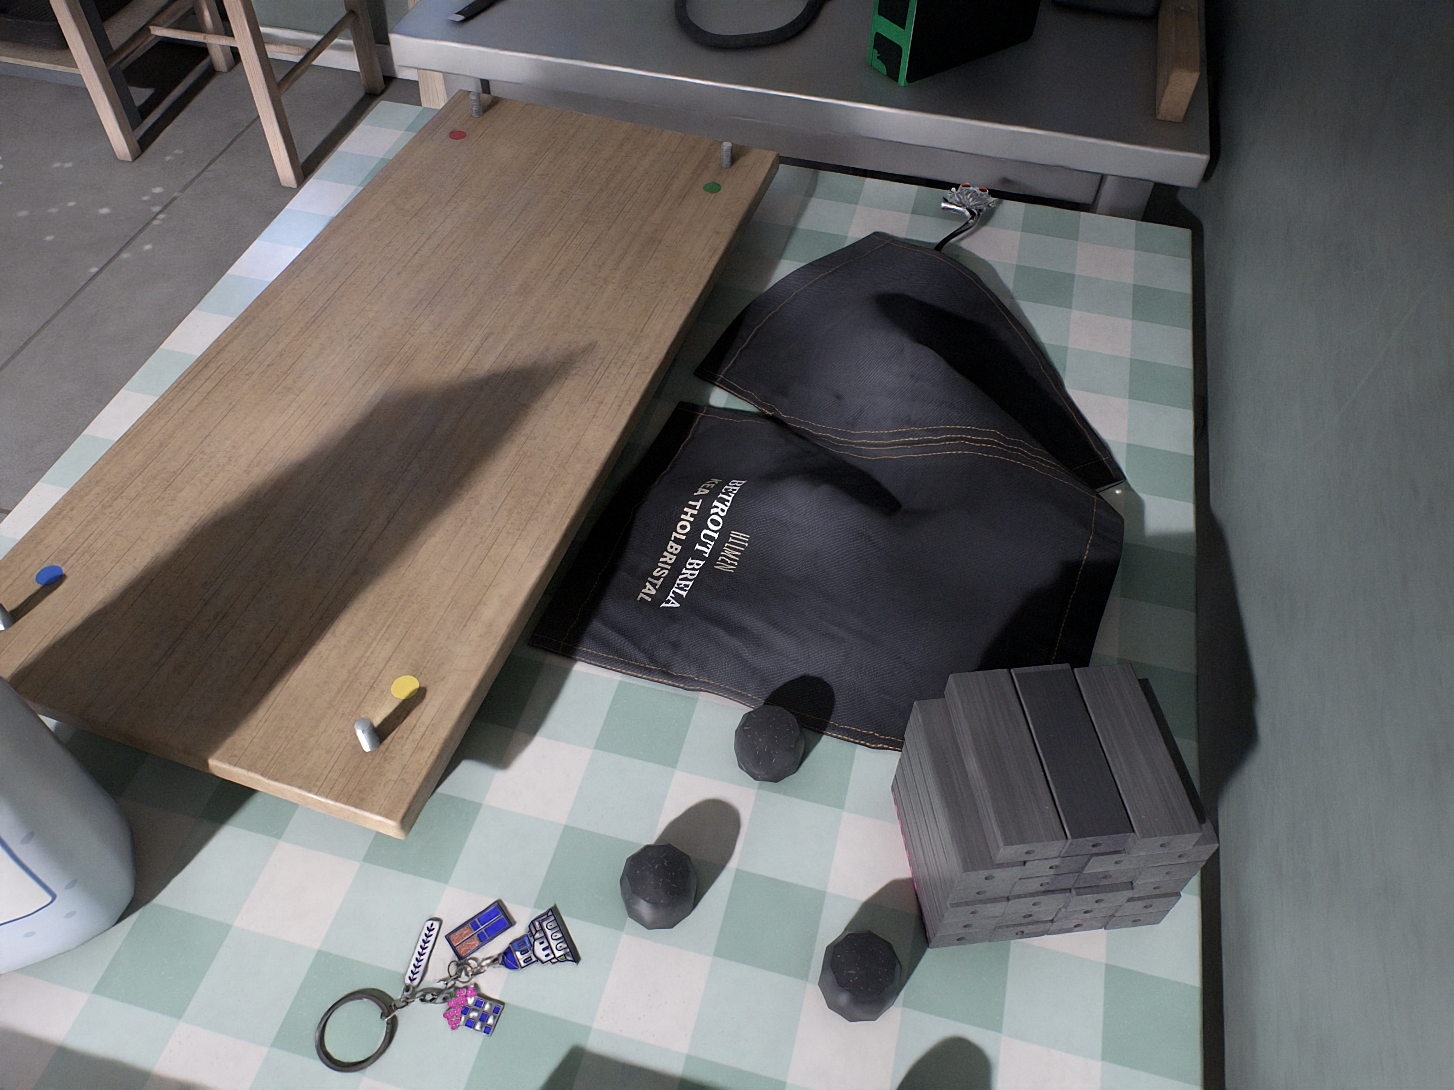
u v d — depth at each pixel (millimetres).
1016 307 754
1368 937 370
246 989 459
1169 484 652
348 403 617
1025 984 467
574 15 926
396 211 735
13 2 2364
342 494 574
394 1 2313
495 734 538
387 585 537
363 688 500
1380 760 388
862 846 504
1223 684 575
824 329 715
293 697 496
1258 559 562
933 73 869
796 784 524
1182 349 730
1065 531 592
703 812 514
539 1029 451
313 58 2139
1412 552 397
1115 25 933
